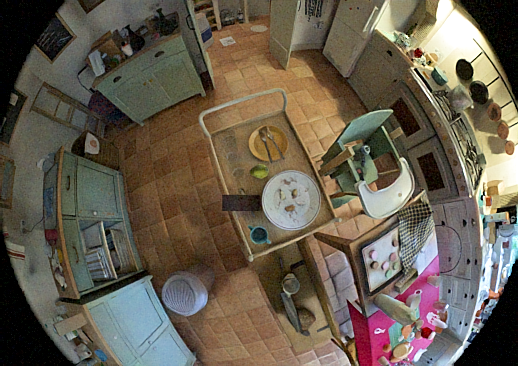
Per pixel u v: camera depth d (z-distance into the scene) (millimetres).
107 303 556
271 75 1751
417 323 260
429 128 888
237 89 1691
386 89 1256
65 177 627
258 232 644
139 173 1456
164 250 1291
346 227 1364
